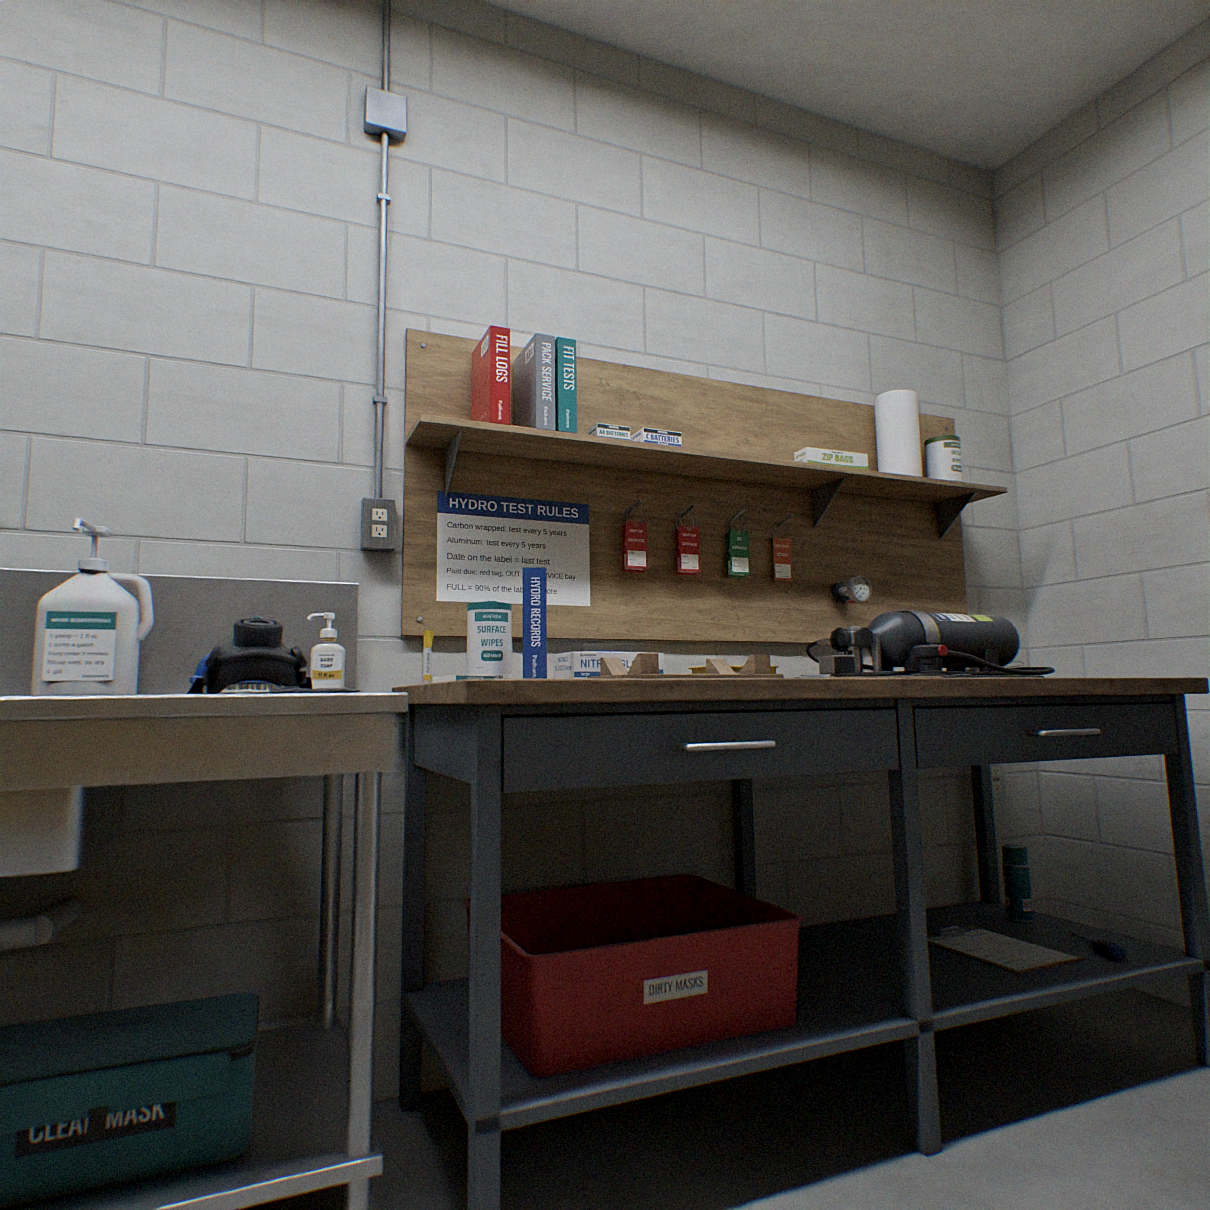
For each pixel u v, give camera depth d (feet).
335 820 5.669
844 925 7.350
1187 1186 4.769
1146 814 7.828
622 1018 4.671
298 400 6.229
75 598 5.095
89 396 5.673
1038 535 8.996
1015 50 7.935
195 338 5.991
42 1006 5.161
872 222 8.876
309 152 6.497
